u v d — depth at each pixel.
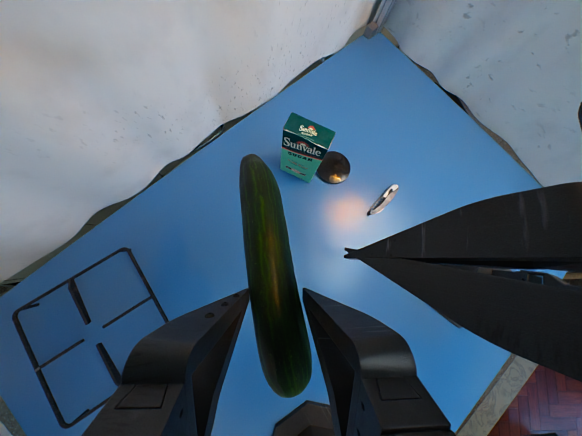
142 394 0.051
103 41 0.222
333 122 0.520
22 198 0.300
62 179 0.313
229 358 0.094
